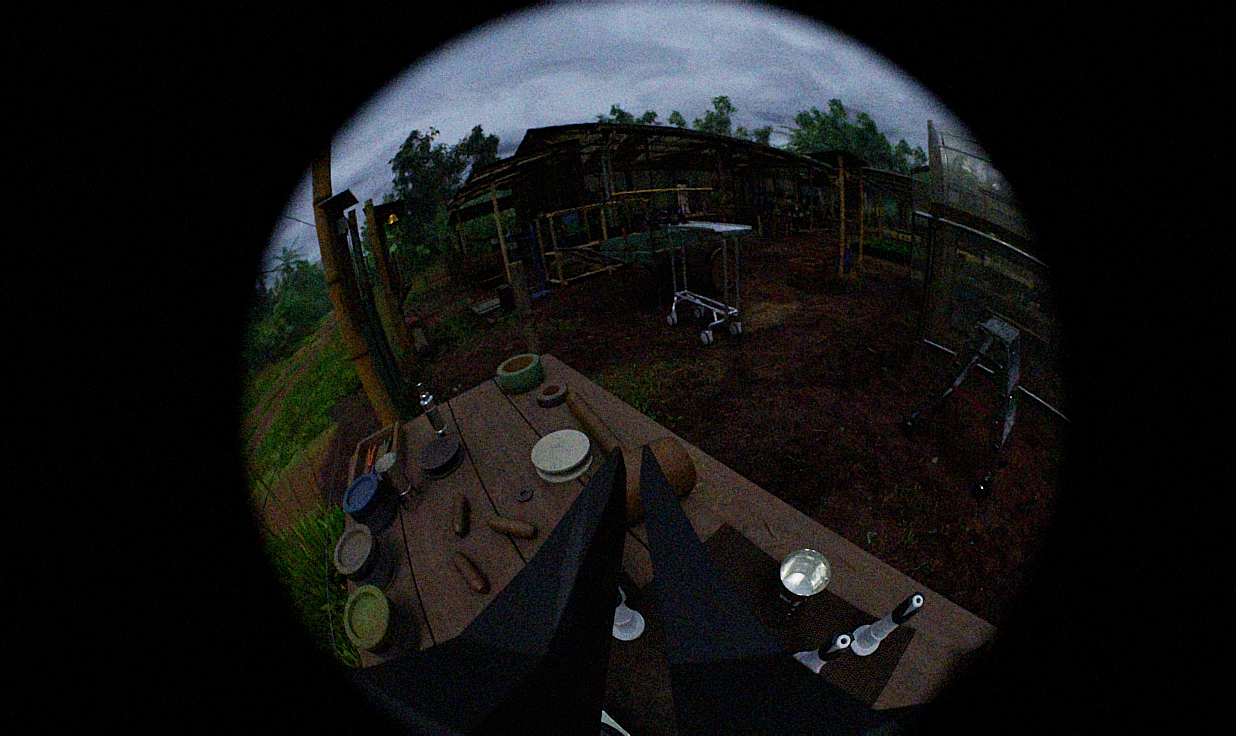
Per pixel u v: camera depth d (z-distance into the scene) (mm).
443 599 296
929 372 1941
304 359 6717
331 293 758
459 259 5566
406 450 548
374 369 1019
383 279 2380
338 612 793
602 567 64
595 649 57
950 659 148
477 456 519
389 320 6032
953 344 2339
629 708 203
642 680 228
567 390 640
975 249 2297
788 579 248
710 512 393
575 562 54
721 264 3470
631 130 4515
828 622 247
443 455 487
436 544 366
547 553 56
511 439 551
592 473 370
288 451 2101
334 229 607
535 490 448
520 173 7058
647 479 73
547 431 560
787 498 1319
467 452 533
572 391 661
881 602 246
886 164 20788
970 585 701
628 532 381
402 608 256
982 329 898
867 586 267
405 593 292
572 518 64
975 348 968
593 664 55
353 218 1722
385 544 355
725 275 2223
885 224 15595
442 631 258
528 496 434
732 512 388
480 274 5619
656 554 55
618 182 7911
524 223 8764
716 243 3409
